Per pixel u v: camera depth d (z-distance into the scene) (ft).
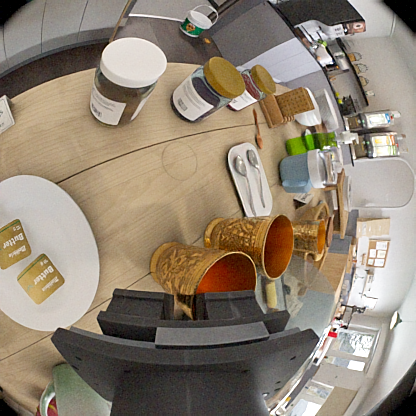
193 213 0.885
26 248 0.366
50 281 0.416
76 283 0.499
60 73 1.826
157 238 0.765
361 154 6.089
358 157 6.170
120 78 0.342
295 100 1.097
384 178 6.040
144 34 2.816
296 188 1.227
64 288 0.479
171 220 0.809
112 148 0.630
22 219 0.384
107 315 0.169
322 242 1.207
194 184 0.887
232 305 0.232
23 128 0.360
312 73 5.429
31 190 0.392
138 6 2.388
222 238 0.799
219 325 0.179
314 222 1.114
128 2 1.210
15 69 0.940
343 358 7.303
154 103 0.733
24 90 1.369
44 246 0.443
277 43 3.125
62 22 0.799
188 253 0.578
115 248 0.647
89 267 0.531
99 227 0.607
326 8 1.258
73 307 0.471
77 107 0.508
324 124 2.251
